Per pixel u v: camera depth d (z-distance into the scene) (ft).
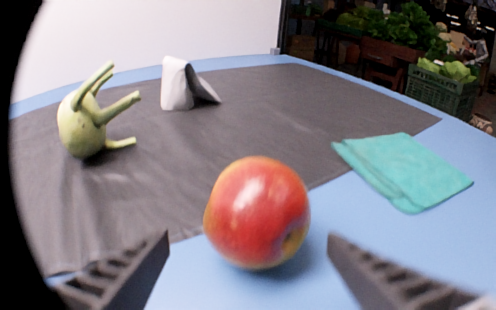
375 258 0.331
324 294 0.573
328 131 1.408
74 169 0.813
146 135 1.157
